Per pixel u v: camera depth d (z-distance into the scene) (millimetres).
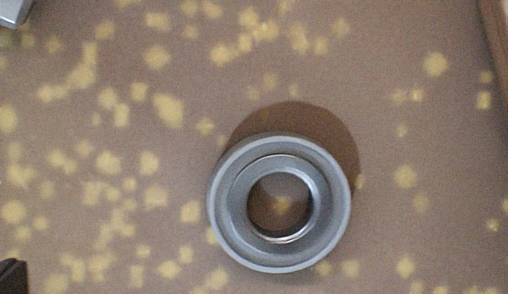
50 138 245
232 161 243
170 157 249
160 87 246
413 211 258
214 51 245
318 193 246
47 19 240
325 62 249
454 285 262
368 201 256
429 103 253
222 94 248
